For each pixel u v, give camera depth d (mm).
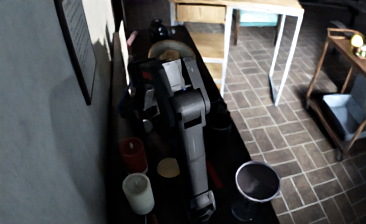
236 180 558
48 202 334
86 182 553
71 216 414
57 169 396
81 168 535
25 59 322
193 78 444
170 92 429
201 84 447
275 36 3081
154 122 940
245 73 2689
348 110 2032
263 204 682
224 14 1744
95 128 743
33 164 311
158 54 1276
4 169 235
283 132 2042
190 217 584
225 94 2428
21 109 299
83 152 573
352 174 1680
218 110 978
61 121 454
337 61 2915
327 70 2746
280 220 1484
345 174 1688
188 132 458
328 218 1448
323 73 2695
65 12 499
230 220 653
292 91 2446
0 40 249
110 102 1125
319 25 3801
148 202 639
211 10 1739
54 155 393
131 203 628
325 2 4957
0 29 248
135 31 1468
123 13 3216
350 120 1937
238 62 2857
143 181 631
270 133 2040
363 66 1438
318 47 3180
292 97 2376
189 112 438
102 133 839
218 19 1781
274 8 1635
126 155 682
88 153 617
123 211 682
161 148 848
